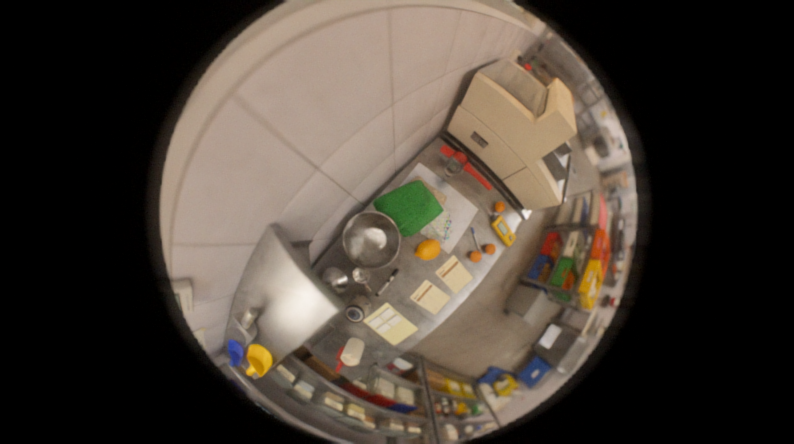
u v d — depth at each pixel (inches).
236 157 3.66
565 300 27.71
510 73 15.63
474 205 23.90
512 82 17.06
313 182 10.09
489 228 23.37
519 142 14.70
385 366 40.20
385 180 24.22
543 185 15.69
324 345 20.08
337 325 20.94
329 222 17.89
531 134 12.22
